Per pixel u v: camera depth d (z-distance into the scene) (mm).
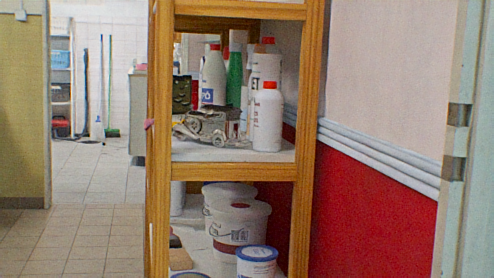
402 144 983
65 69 6814
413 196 941
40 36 3825
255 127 1443
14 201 3964
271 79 1495
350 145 1191
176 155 1380
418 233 922
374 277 1091
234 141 1464
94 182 4837
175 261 1650
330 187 1348
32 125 3909
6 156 3914
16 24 3788
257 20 2041
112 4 7243
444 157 824
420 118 921
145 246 2854
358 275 1170
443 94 852
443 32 854
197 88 4054
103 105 7426
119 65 7378
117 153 6193
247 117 1637
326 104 1384
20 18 3750
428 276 889
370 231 1113
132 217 3888
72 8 7172
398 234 993
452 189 811
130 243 3372
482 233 817
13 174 3941
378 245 1075
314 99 1371
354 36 1209
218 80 1892
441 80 858
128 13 7293
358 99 1182
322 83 1417
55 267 2963
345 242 1246
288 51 1745
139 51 7391
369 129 1124
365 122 1144
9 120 3879
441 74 859
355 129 1192
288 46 1746
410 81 957
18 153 3923
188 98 2227
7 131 3888
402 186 980
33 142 3928
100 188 4642
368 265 1120
